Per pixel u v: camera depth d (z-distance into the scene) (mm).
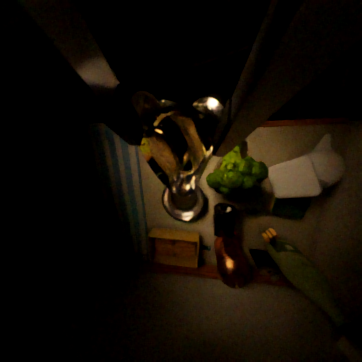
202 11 378
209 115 91
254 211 374
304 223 377
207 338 290
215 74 1016
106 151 387
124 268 462
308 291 268
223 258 331
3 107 489
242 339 287
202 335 295
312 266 309
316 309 340
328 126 303
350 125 319
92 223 477
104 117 57
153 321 321
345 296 301
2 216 490
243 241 420
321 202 354
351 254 290
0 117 482
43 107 612
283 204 337
